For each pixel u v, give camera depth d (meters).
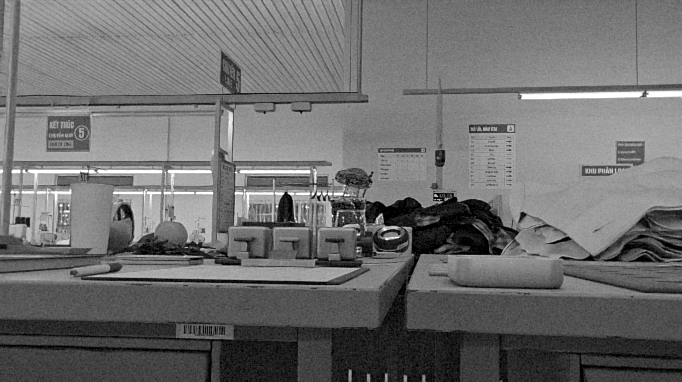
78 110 6.076
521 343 0.611
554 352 0.672
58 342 0.669
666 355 0.595
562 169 8.054
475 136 8.219
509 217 8.087
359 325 0.538
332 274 0.671
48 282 0.576
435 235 3.507
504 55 8.261
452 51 8.349
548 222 1.805
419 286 0.558
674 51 8.004
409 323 0.533
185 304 0.558
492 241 3.606
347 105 8.466
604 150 8.010
